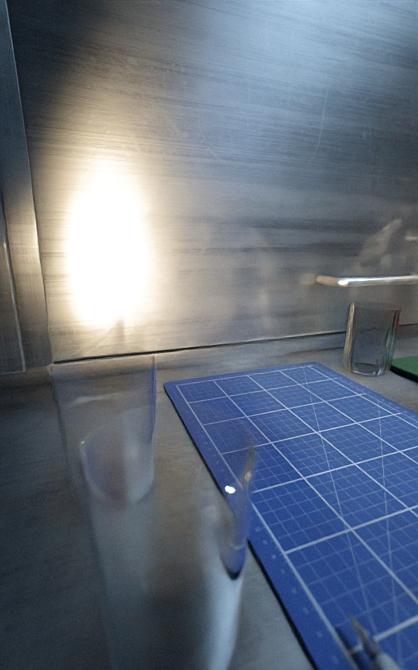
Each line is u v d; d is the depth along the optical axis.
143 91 0.379
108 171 0.387
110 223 0.401
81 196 0.383
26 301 0.384
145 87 0.379
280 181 0.464
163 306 0.449
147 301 0.440
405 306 0.608
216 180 0.433
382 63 0.474
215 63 0.399
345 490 0.246
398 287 0.591
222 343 0.495
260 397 0.392
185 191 0.423
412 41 0.482
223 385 0.424
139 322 0.443
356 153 0.495
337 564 0.190
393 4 0.459
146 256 0.425
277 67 0.425
